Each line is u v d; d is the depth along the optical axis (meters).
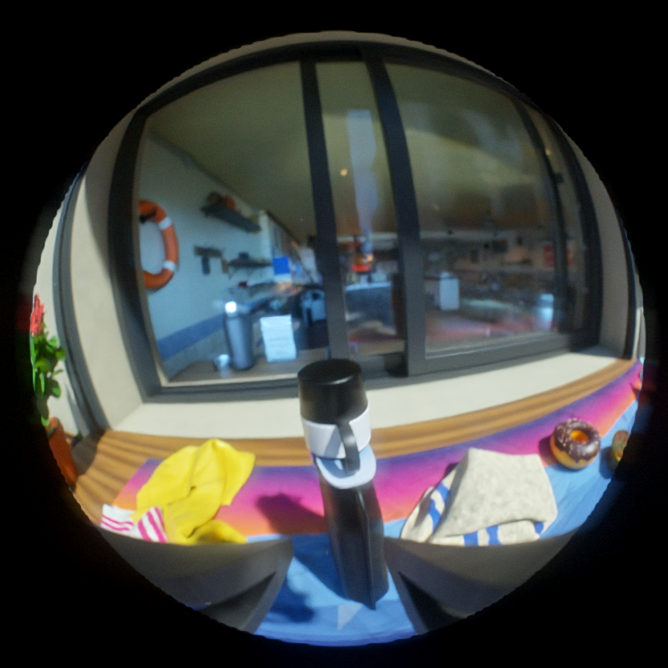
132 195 0.483
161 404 0.567
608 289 0.473
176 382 0.725
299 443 0.402
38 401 0.121
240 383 0.645
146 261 1.208
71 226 0.280
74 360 0.359
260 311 3.250
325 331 5.565
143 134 0.444
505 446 0.307
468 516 0.177
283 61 0.380
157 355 0.674
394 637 0.073
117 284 0.475
